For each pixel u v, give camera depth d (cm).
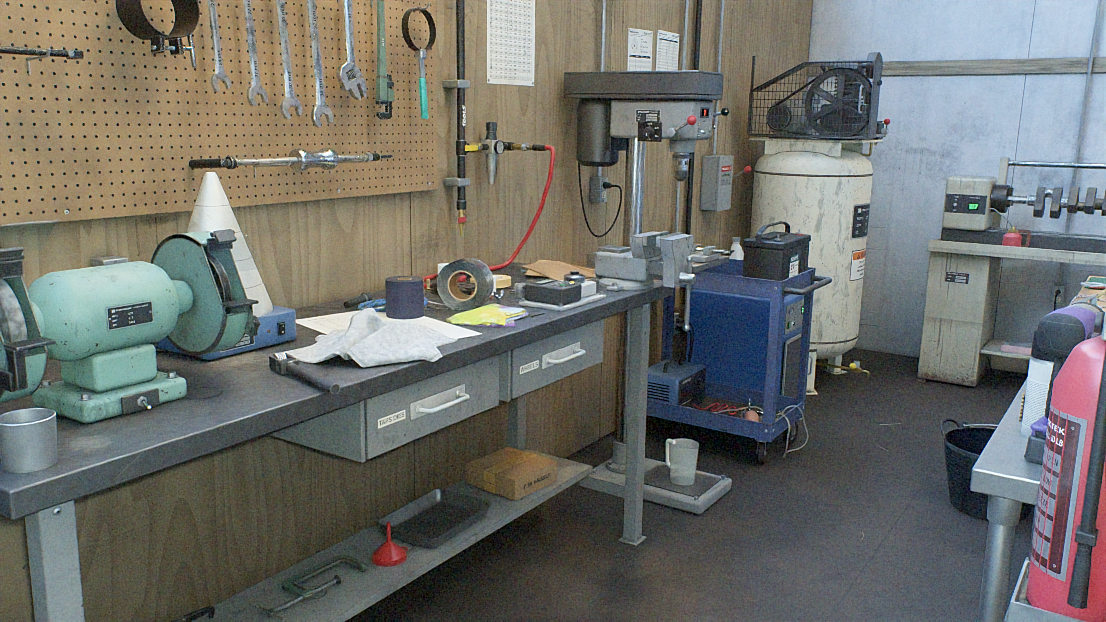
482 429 336.5
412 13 275.1
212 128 223.2
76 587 146.6
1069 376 124.1
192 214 205.6
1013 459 161.1
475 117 310.0
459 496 288.3
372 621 265.0
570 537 318.9
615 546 312.9
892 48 547.1
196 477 235.5
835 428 435.6
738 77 488.9
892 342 575.0
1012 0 509.6
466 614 269.3
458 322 236.1
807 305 402.6
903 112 549.5
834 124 459.3
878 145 560.3
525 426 339.3
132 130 206.4
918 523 335.6
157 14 207.9
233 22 224.4
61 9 190.6
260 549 256.2
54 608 144.1
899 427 438.9
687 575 294.3
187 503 234.3
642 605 275.9
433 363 204.9
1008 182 525.0
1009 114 519.2
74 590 146.4
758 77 511.8
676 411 400.0
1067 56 499.8
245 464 248.0
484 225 321.8
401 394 201.8
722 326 443.3
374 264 278.9
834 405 470.3
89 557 214.1
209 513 240.3
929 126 542.9
